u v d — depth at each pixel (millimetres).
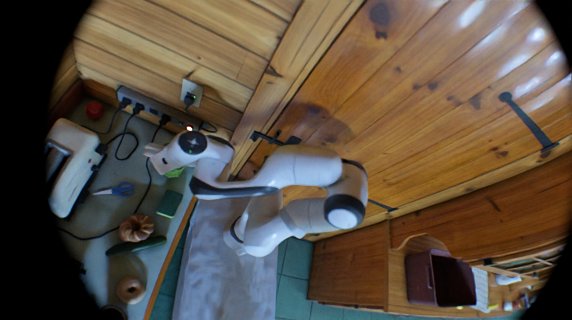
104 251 664
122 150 838
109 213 724
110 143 824
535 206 753
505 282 1622
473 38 480
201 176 618
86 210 686
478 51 502
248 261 1002
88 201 702
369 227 1522
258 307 929
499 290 1650
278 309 1638
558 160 731
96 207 708
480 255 860
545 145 699
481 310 1430
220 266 936
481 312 1423
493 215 884
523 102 587
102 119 844
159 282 710
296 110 751
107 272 640
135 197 792
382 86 629
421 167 910
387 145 830
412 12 462
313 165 564
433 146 798
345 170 625
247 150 987
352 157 920
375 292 1238
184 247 1422
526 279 1651
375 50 548
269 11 528
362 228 1579
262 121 819
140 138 895
